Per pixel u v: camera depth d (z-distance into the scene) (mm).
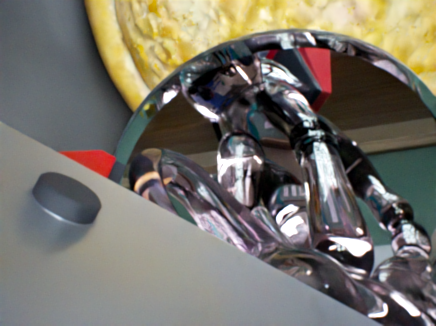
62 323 67
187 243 95
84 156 145
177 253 91
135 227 92
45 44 244
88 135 243
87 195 87
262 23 216
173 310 79
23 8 243
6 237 75
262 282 96
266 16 215
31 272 72
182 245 94
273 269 101
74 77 244
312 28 216
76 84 244
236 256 99
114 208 93
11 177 87
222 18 216
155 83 229
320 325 93
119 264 82
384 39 222
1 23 242
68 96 243
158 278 83
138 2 225
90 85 245
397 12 222
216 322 81
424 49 228
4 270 70
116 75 234
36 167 92
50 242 79
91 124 244
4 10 242
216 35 218
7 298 67
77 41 246
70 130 242
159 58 225
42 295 70
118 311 74
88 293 74
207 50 199
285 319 90
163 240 92
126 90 234
